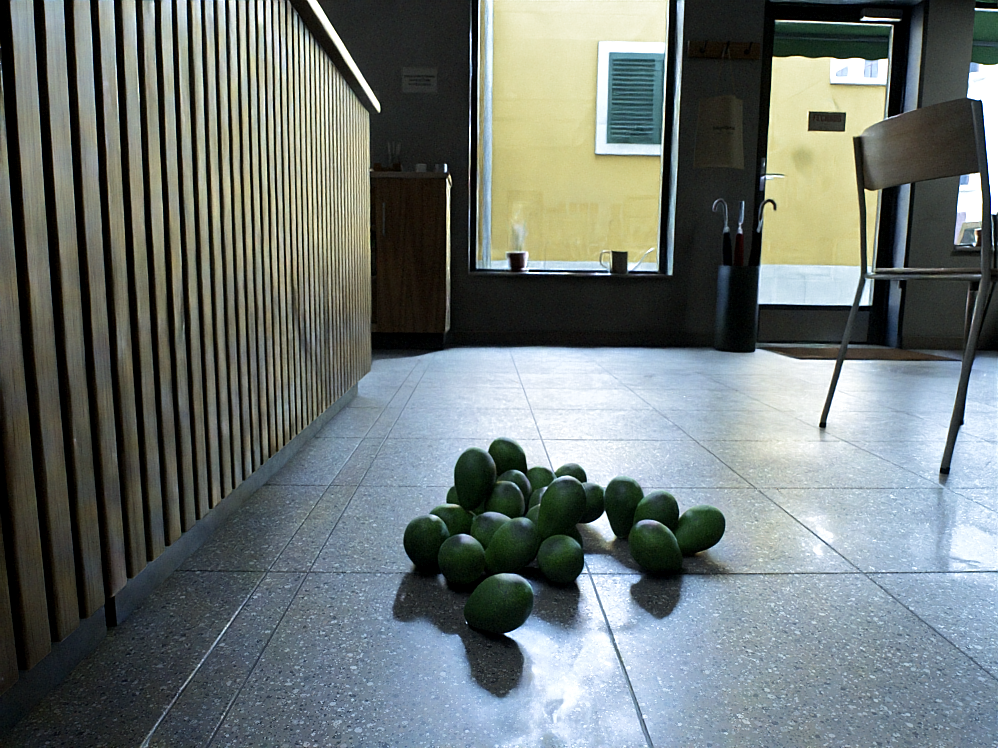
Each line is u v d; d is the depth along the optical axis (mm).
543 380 2743
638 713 661
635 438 1784
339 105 1826
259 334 1182
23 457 566
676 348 4018
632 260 6733
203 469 945
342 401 2131
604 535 1116
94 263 670
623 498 1078
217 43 976
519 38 6414
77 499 646
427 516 944
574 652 767
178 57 849
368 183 2298
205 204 942
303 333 1476
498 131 6536
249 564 986
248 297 1123
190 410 913
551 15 6388
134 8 736
